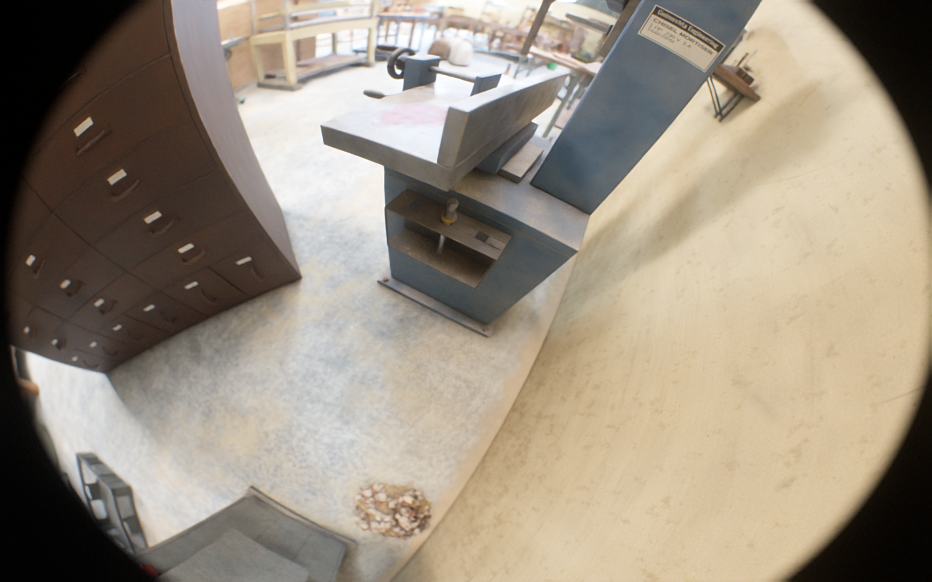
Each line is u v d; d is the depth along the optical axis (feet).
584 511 0.894
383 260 3.445
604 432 1.299
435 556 1.382
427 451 2.429
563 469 1.336
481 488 1.962
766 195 0.899
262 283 2.608
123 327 1.319
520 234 1.603
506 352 3.210
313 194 3.719
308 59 6.127
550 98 1.727
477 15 18.059
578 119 1.145
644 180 3.001
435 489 2.204
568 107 6.420
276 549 0.864
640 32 0.569
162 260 1.345
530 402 2.520
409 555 1.621
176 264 1.504
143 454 1.067
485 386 2.946
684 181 1.960
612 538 0.607
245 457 1.796
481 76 1.191
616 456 1.063
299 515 1.593
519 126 1.481
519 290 2.185
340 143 1.067
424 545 1.695
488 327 3.218
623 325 1.898
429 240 2.079
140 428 1.265
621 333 1.859
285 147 4.149
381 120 1.082
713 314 1.069
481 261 2.034
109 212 0.650
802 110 0.492
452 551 1.318
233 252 1.929
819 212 0.505
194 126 0.801
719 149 1.485
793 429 0.333
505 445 2.283
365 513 1.777
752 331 0.767
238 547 0.524
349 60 6.279
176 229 1.271
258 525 1.063
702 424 0.746
